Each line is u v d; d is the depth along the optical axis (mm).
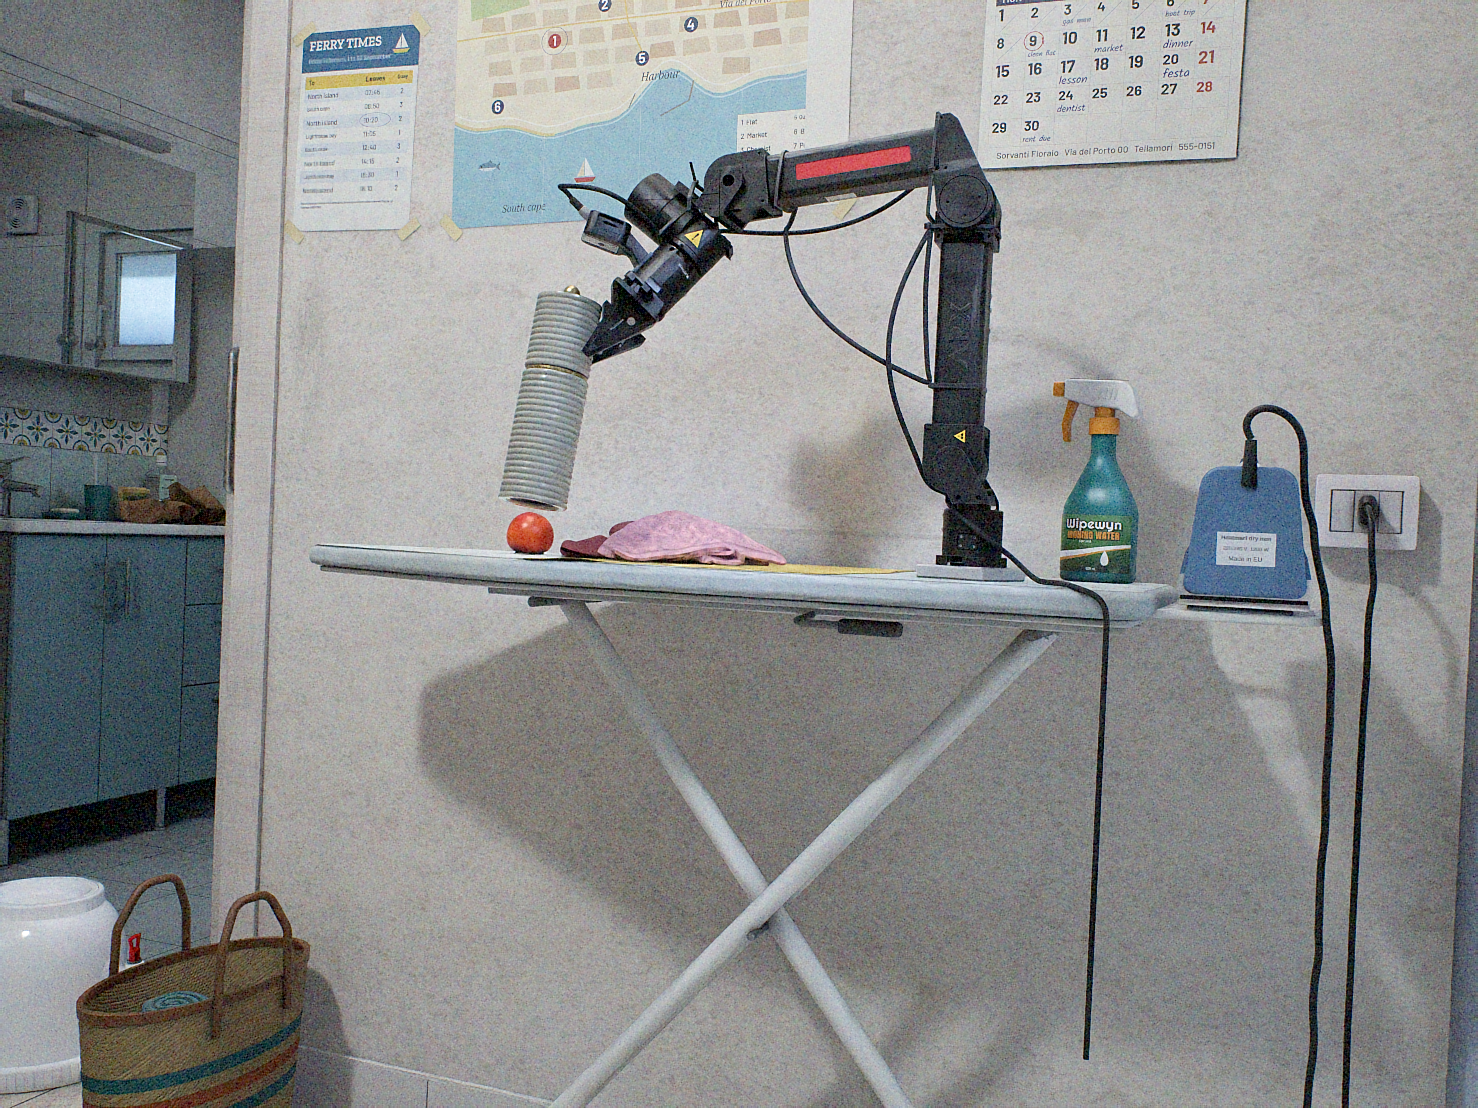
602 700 1873
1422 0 1499
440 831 1970
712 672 1812
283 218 2071
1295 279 1547
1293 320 1548
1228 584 1237
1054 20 1642
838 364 1748
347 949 2030
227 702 2101
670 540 1526
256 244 2081
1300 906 1544
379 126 2009
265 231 2074
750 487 1792
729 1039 1803
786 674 1774
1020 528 1662
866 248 1734
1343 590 1528
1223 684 1575
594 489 1878
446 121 1967
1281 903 1552
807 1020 1763
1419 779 1500
